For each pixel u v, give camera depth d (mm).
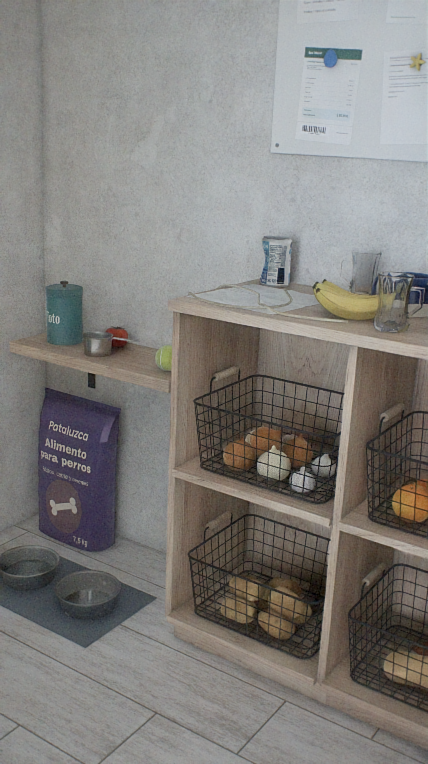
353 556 1723
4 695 1782
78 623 2050
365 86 1753
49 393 2460
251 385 2052
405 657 1699
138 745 1655
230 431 2010
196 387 1843
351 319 1593
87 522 2376
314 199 1889
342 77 1777
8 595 2158
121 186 2201
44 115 2300
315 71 1809
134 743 1660
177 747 1654
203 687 1838
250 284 1918
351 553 1709
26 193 2315
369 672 1748
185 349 1776
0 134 2196
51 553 2289
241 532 2167
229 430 2005
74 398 2405
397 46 1695
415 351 1430
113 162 2198
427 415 1830
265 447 1793
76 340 2262
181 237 2126
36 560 2310
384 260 1826
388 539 1553
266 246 1878
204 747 1657
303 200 1905
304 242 1928
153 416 2321
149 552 2417
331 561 1653
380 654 1658
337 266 1894
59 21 2194
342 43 1760
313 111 1833
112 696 1795
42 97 2289
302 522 2089
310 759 1636
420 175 1736
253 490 1733
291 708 1782
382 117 1747
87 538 2391
